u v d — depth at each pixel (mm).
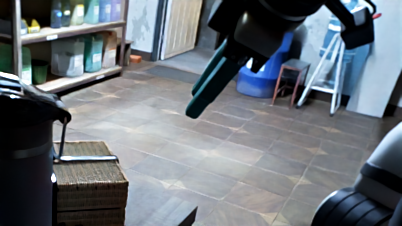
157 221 715
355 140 3451
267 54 397
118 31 4907
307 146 3244
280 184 2664
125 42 4532
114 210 636
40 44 3909
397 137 501
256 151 3071
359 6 3742
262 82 4113
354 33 396
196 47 6009
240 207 2384
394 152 500
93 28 3719
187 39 5569
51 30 3376
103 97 3772
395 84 3978
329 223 531
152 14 4802
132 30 4990
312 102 4248
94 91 3891
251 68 416
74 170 628
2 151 387
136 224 702
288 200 2499
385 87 3913
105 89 3972
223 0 394
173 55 5336
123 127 3226
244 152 3035
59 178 604
